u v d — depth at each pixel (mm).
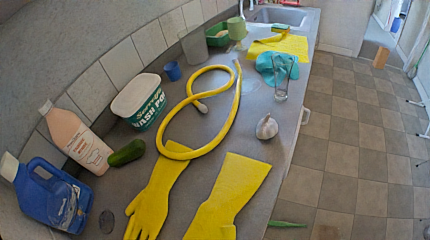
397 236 774
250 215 301
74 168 296
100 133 405
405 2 4806
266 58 621
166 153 365
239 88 539
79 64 302
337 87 1910
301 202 1086
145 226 249
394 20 3181
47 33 168
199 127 457
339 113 1639
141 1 453
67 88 272
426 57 1679
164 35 617
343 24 2099
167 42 646
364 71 2140
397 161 1213
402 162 1197
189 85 563
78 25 260
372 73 2112
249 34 861
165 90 574
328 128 1522
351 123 1546
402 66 2283
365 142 1389
